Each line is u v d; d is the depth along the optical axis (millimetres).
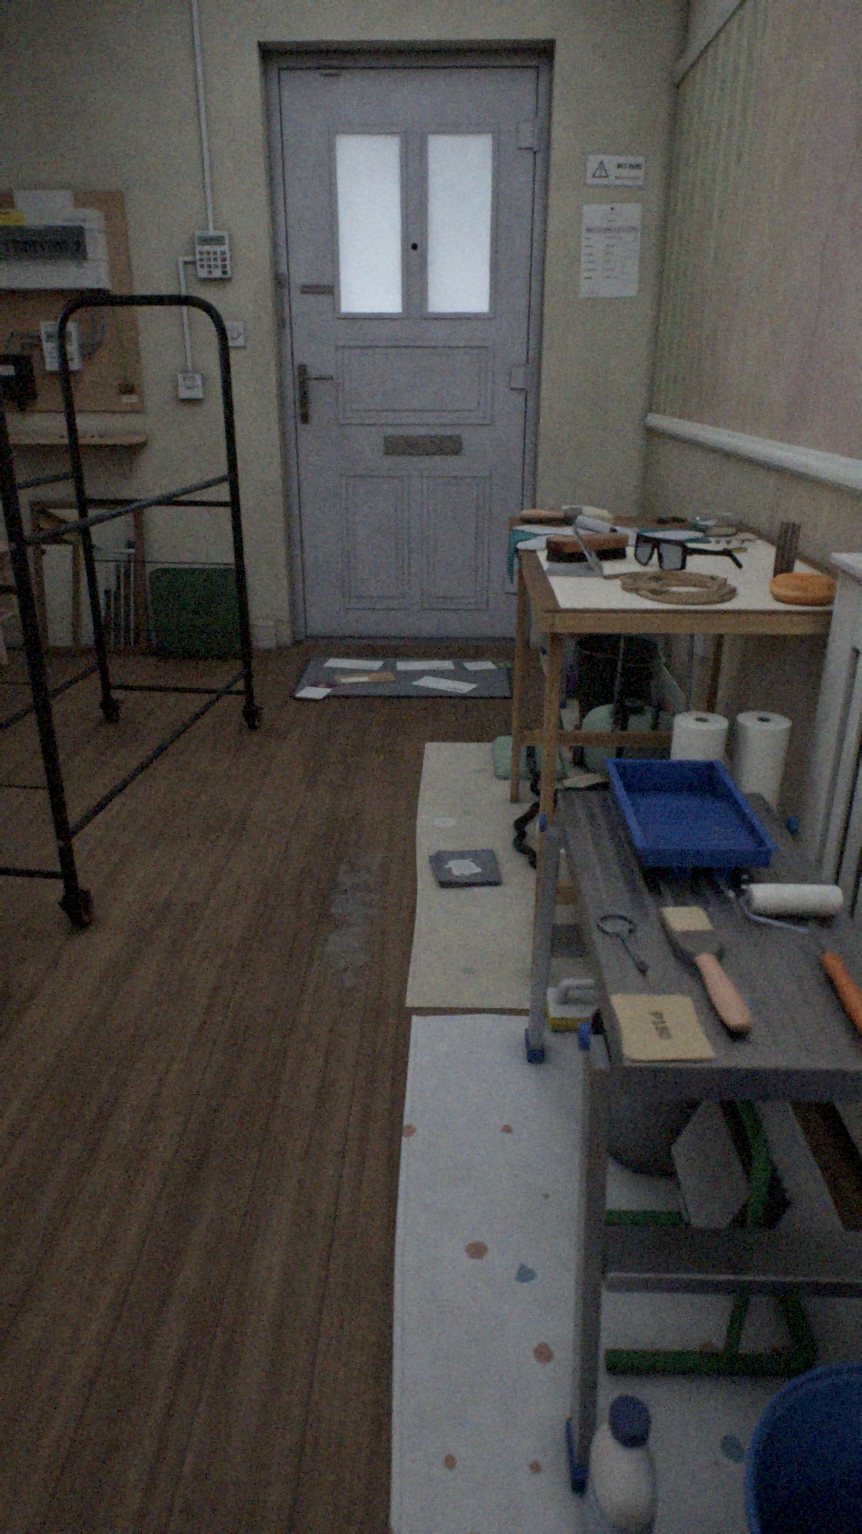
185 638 3794
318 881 2171
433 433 3777
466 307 3617
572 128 3271
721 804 1281
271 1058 1614
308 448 3811
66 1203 1333
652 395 3583
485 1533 954
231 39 3202
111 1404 1075
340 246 3551
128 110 3286
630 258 3412
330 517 3910
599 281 3443
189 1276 1226
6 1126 1468
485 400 3726
